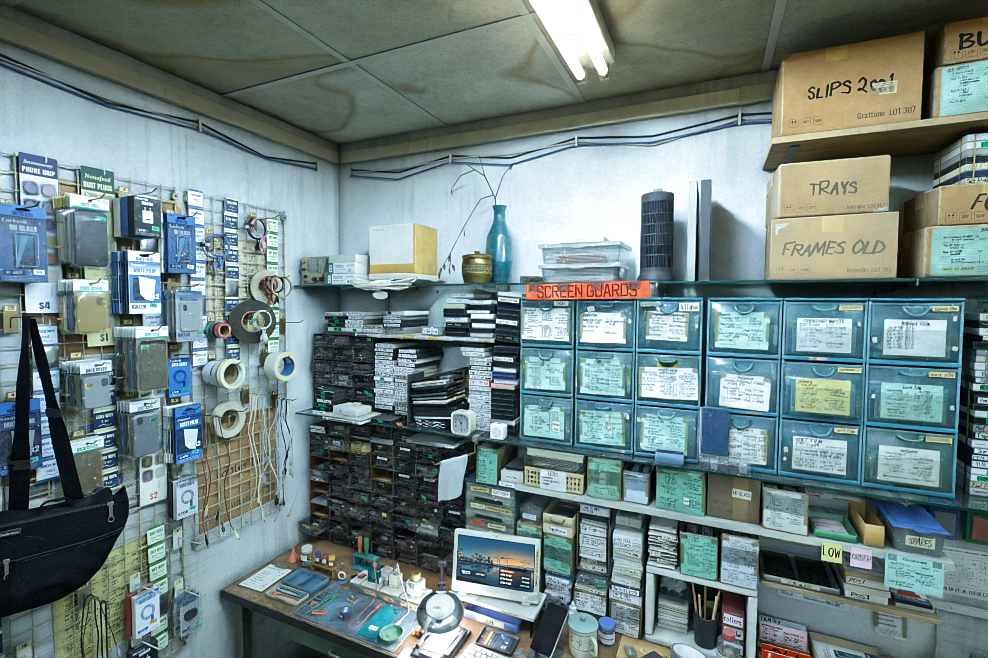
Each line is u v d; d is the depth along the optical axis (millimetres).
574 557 1651
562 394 1617
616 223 1765
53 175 1298
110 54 1431
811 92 1268
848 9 1219
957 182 1213
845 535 1292
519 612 1542
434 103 1816
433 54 1455
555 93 1722
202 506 1726
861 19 1261
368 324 2061
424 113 1907
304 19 1278
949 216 1172
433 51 1437
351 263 1940
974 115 1128
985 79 1129
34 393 1273
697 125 1631
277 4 1214
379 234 1951
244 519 1886
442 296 2092
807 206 1289
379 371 2002
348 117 1960
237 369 1725
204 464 1729
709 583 1435
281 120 1998
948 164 1258
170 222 1523
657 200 1628
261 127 1877
